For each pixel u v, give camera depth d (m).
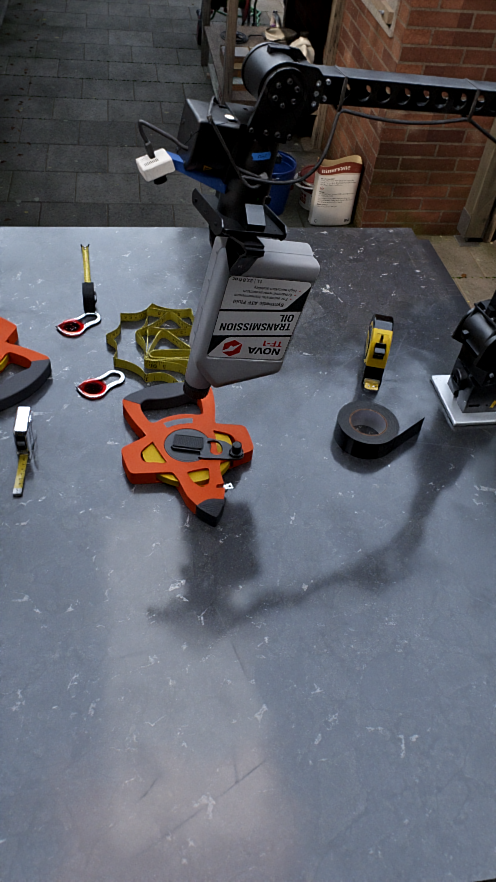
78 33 4.920
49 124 3.908
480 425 1.329
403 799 0.860
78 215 3.285
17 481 1.136
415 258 1.717
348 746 0.898
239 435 1.220
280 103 0.805
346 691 0.947
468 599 1.063
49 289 1.504
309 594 1.045
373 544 1.118
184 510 1.132
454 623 1.033
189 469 1.157
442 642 1.010
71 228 1.676
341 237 1.755
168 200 3.452
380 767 0.884
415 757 0.896
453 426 1.320
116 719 0.896
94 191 3.449
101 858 0.790
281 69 0.780
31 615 0.984
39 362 1.303
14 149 3.673
